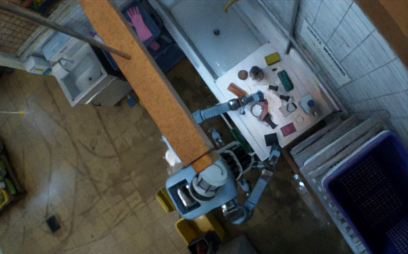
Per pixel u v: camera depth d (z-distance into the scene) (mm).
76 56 2437
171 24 2245
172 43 2517
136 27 2278
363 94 1200
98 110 3350
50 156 3527
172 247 3150
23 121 3638
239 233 2978
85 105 3393
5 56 1934
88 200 3395
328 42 1196
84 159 3401
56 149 3502
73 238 3462
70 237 3473
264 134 2089
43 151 3554
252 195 1866
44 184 3558
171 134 591
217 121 3028
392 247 947
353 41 946
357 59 1018
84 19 2149
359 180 1120
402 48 543
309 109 1806
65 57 2392
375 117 1107
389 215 1058
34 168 3597
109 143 3318
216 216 3034
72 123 3439
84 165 3402
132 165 3251
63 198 3486
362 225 1079
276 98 2068
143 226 3228
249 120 2113
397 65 755
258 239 2932
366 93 1156
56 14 1950
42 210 3576
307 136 2773
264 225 2918
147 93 603
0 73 3505
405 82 769
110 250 3335
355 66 1083
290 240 2855
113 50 541
